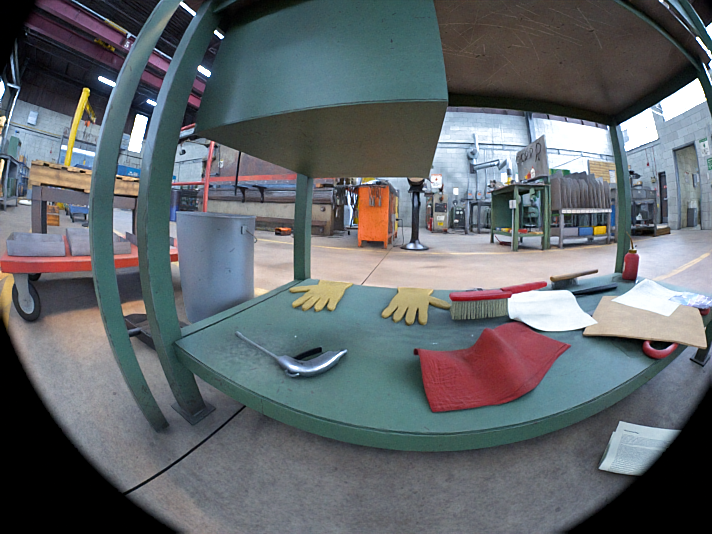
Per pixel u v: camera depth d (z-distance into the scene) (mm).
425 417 177
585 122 7652
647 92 321
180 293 781
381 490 134
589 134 7459
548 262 1692
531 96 651
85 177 578
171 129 271
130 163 9589
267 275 1377
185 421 177
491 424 143
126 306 464
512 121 8420
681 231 1463
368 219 3039
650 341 112
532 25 339
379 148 431
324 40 274
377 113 276
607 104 517
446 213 5916
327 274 1563
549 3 256
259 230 4437
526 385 183
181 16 4543
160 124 246
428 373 249
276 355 296
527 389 175
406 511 85
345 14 273
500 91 669
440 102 235
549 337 299
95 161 149
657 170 3938
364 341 377
